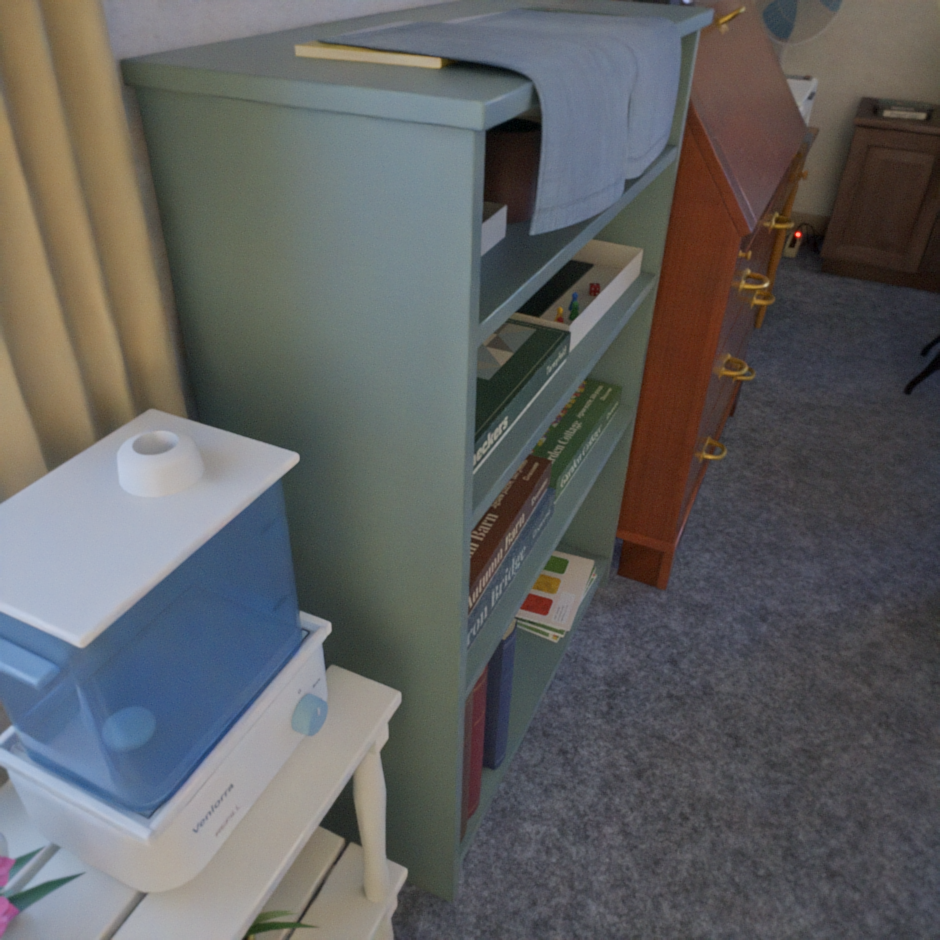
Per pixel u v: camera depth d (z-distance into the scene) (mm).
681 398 1480
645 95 806
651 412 1522
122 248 659
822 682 1523
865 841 1261
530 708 1353
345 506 818
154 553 518
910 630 1640
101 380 686
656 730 1425
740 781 1345
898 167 2934
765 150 1503
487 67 646
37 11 528
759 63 1678
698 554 1818
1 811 678
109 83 594
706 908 1171
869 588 1740
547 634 1485
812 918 1162
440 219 605
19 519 542
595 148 699
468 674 949
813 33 3100
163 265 766
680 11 1063
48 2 558
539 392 981
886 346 2726
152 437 589
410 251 631
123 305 688
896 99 3278
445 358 670
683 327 1408
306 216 656
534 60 631
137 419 649
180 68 620
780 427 2277
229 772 624
